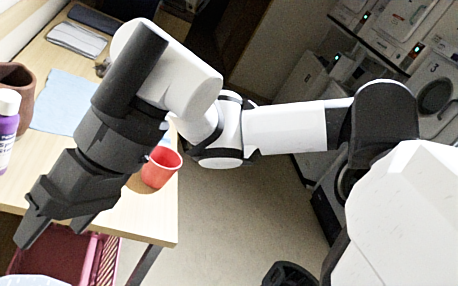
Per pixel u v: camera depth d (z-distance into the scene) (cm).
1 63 86.0
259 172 306.0
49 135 100.4
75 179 38.5
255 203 266.3
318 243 264.7
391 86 56.8
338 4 375.5
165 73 36.5
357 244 49.1
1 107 71.5
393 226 45.1
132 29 38.1
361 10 334.1
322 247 263.1
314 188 325.6
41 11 141.9
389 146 54.2
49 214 38.2
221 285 190.4
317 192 299.8
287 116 60.8
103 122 37.4
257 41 406.8
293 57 423.9
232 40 497.2
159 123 39.3
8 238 134.0
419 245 42.2
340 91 317.6
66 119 109.0
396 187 45.4
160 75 36.6
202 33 570.4
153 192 102.5
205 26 615.4
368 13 315.6
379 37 296.9
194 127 52.1
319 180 322.9
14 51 125.2
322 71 357.4
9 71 88.5
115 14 269.6
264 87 441.9
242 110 66.6
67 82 125.3
